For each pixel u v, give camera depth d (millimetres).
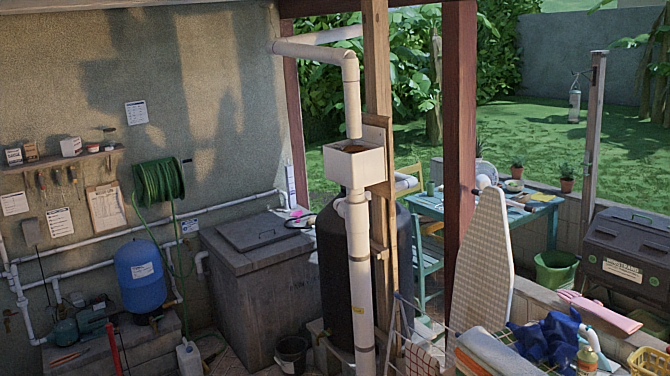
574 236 3961
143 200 3555
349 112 2302
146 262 3314
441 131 8596
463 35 2337
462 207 2567
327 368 3279
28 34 3014
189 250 3667
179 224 3746
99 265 3461
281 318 3444
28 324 3177
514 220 3630
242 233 3593
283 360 3305
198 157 3722
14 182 3127
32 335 3204
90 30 3187
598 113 3540
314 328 3324
